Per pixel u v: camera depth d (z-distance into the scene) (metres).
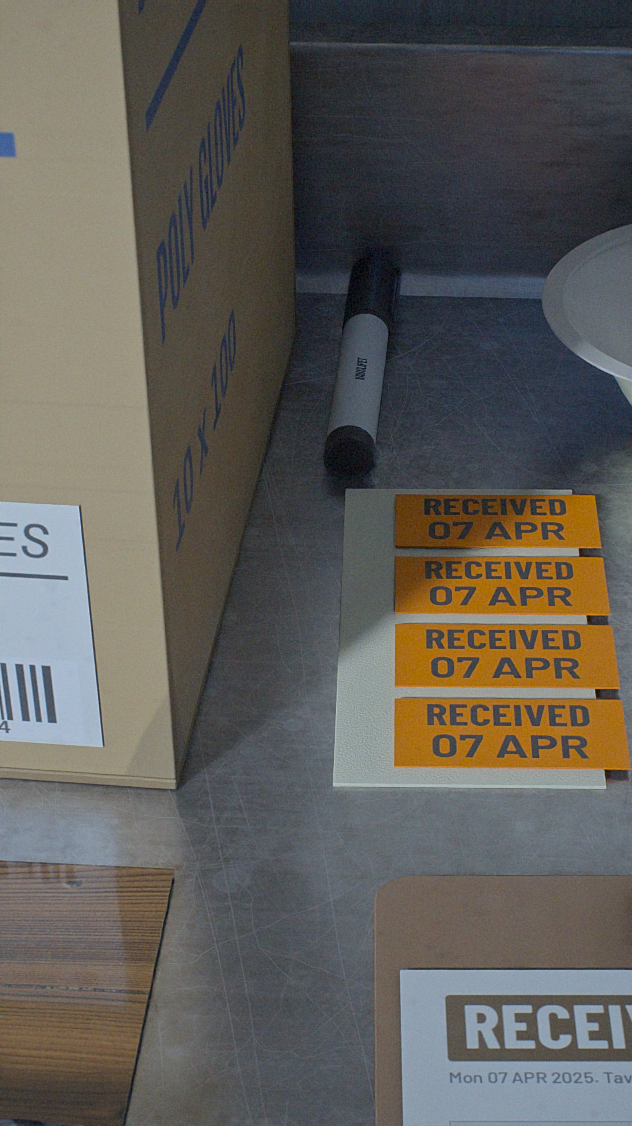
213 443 0.614
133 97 0.475
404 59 0.771
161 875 0.556
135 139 0.480
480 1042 0.504
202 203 0.573
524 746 0.595
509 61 0.768
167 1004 0.522
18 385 0.515
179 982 0.528
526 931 0.535
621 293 0.743
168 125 0.518
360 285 0.792
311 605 0.656
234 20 0.609
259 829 0.573
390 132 0.788
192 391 0.574
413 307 0.813
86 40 0.461
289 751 0.599
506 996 0.516
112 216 0.485
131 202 0.483
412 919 0.540
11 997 0.521
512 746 0.595
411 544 0.678
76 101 0.470
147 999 0.520
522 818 0.575
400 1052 0.503
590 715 0.606
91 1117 0.490
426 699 0.613
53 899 0.549
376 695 0.617
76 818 0.578
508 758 0.591
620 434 0.735
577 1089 0.491
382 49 0.770
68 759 0.585
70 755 0.584
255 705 0.617
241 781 0.589
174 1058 0.507
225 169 0.608
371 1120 0.491
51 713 0.575
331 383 0.767
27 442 0.525
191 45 0.543
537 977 0.521
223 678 0.627
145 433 0.519
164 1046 0.510
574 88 0.771
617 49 0.763
